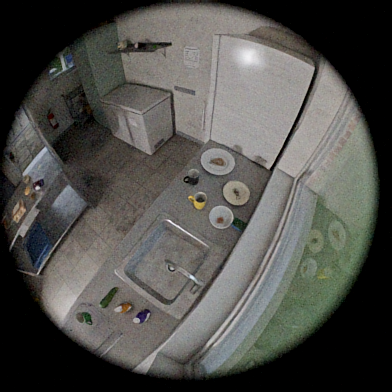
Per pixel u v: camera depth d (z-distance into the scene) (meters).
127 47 1.658
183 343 0.591
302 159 0.939
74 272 1.667
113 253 0.998
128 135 2.486
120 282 0.903
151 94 2.074
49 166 1.402
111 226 2.024
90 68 1.708
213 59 0.870
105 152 2.669
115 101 2.037
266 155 1.250
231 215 1.080
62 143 2.888
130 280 0.913
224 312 0.684
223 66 0.879
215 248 1.027
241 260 0.825
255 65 0.753
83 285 1.595
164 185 2.331
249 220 1.112
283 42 0.863
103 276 0.913
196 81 1.815
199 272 0.951
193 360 0.499
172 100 2.294
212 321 0.660
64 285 1.546
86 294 0.830
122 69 2.185
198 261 1.146
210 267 0.966
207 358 0.477
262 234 0.894
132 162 2.540
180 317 0.801
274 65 0.679
